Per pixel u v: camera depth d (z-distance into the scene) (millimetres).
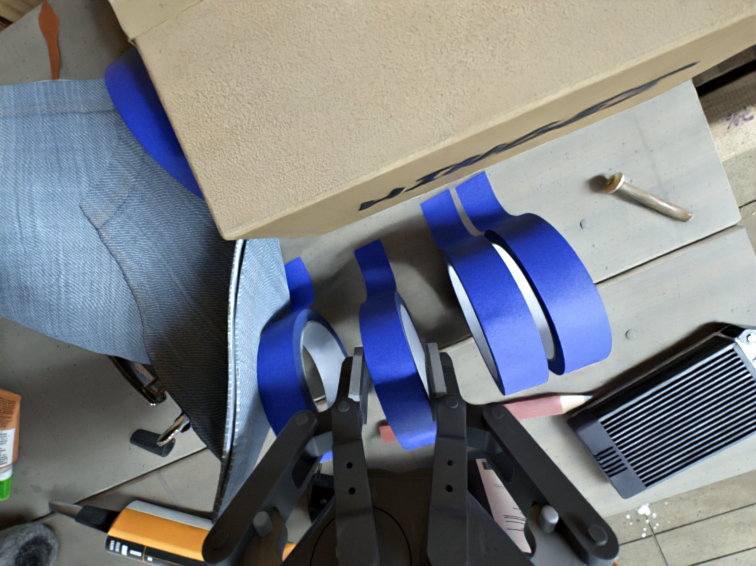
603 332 158
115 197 257
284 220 127
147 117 159
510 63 104
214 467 298
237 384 151
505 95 106
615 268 243
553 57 103
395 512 111
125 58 163
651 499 267
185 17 111
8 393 284
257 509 114
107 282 259
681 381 233
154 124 160
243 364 162
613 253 242
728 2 97
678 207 227
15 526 307
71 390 299
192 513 307
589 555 97
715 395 235
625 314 248
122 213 259
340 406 147
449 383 162
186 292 244
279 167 115
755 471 1097
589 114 170
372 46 107
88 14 250
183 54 112
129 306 256
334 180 114
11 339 297
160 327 240
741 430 236
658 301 244
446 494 109
